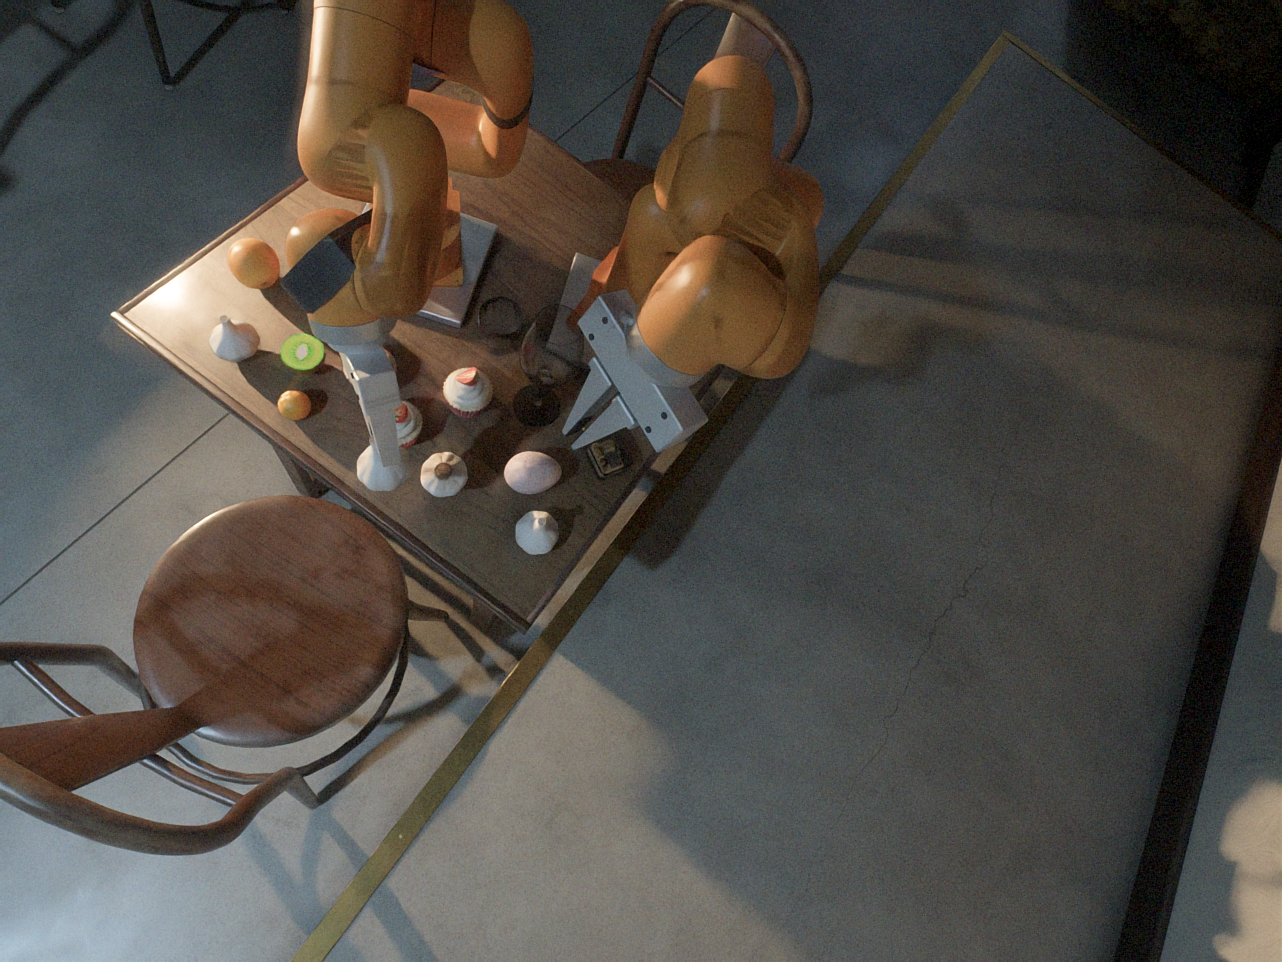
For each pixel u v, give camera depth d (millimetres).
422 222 594
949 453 1691
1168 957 1287
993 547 1625
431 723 1550
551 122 2251
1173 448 1881
